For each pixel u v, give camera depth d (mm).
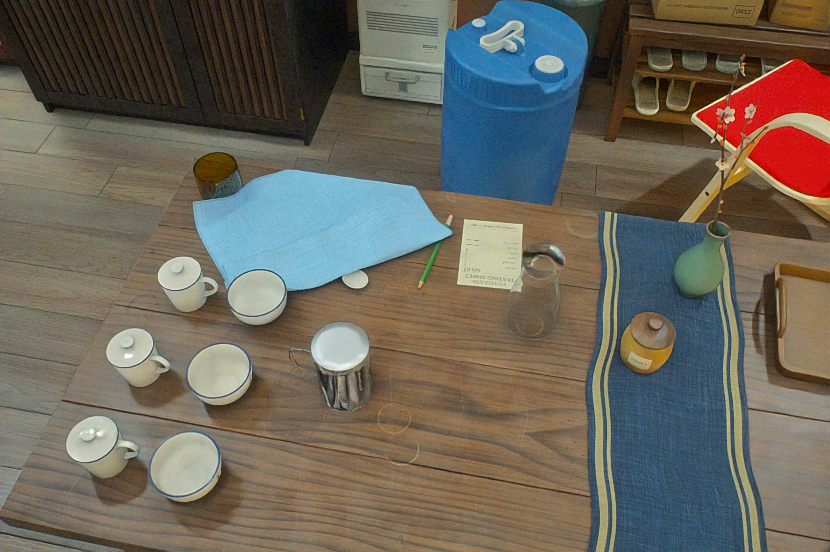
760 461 1022
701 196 1900
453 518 976
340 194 1349
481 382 1104
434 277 1229
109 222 2312
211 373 1101
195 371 1080
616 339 1148
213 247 1272
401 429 1057
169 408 1081
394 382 1105
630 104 2470
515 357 1131
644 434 1048
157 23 2224
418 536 962
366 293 1209
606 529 964
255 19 2143
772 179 1801
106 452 964
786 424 1057
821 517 973
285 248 1248
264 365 1125
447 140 1958
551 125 1810
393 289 1214
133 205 2357
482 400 1085
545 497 993
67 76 2471
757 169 1822
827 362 1114
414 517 977
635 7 2241
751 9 2134
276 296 1187
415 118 2612
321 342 1006
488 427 1058
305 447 1041
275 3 2077
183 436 1002
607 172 2435
